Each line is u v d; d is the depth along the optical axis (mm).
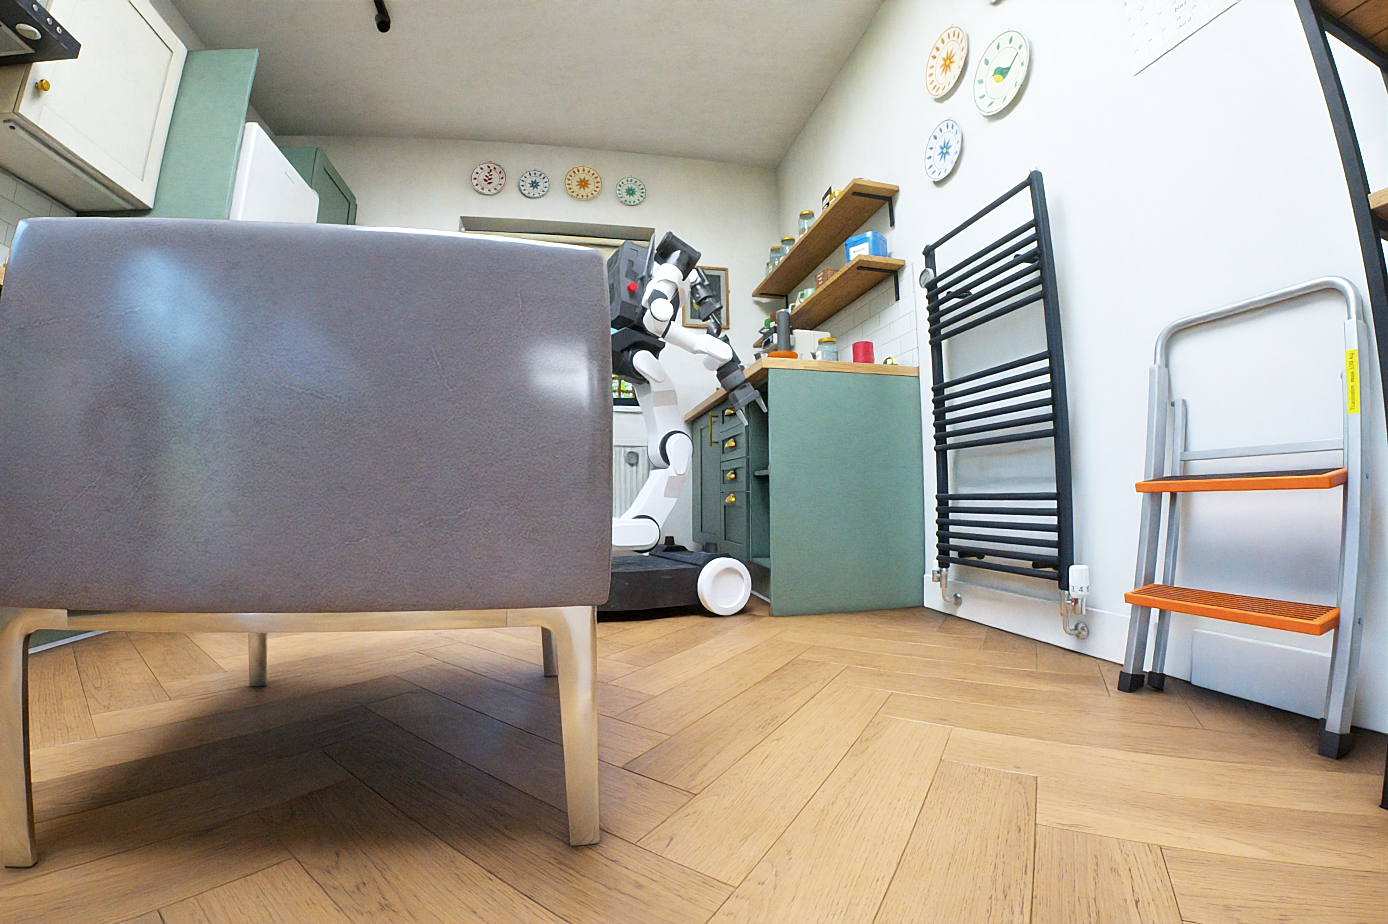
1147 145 1099
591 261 641
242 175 1794
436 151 3134
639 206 3351
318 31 2231
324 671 1183
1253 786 601
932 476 1960
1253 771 637
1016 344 1553
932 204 1935
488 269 602
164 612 493
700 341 1881
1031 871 515
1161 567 1097
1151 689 996
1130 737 800
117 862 467
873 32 2276
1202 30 931
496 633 1610
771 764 807
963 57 1680
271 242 537
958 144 1746
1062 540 1284
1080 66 1255
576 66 2609
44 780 586
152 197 1669
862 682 1171
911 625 1681
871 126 2341
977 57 1640
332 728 883
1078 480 1335
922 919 464
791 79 2705
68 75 1240
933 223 1935
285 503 524
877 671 1242
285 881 490
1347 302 721
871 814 657
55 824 503
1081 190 1295
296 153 2420
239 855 519
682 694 1120
